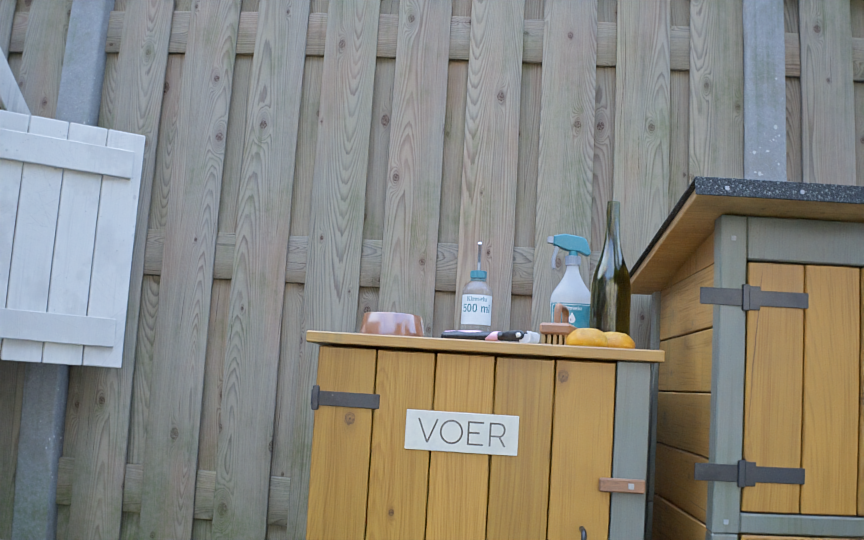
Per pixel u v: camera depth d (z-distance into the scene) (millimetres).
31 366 2151
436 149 2182
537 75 2223
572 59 2190
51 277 2013
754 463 1372
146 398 2180
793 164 2151
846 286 1402
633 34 2188
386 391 1539
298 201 2220
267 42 2248
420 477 1516
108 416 2148
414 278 2143
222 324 2192
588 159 2154
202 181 2211
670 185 2164
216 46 2256
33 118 2013
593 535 1484
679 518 1649
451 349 1521
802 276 1409
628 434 1501
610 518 1488
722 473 1374
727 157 2132
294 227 2212
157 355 2160
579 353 1505
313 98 2253
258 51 2247
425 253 2149
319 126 2209
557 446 1507
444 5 2230
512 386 1526
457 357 1538
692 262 1672
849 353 1388
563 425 1511
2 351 1942
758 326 1404
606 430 1505
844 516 1368
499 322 2116
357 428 1533
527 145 2201
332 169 2192
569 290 2115
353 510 1515
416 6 2235
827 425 1375
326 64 2230
